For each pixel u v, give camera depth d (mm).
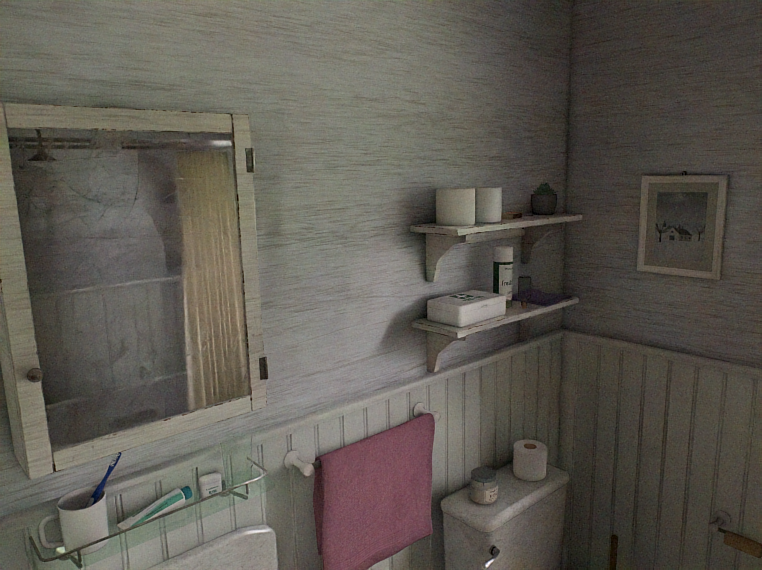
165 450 1290
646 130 1946
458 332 1612
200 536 1361
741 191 1762
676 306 1955
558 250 2212
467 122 1794
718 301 1854
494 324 1713
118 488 1202
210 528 1376
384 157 1595
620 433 2161
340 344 1577
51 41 1050
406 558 1848
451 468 1939
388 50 1557
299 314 1477
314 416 1516
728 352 1853
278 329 1442
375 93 1547
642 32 1911
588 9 2035
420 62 1637
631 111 1975
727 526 1920
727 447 1885
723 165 1789
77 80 1085
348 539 1545
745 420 1834
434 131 1706
